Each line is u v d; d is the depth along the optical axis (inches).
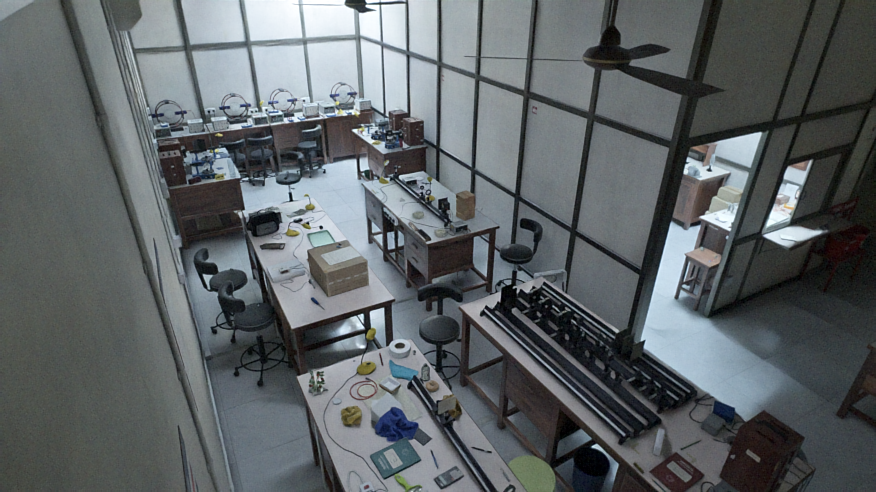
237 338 211.57
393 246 278.56
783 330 217.95
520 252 224.43
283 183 295.62
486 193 273.63
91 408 25.57
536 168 231.23
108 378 30.93
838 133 210.81
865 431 171.90
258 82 360.91
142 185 106.98
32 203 24.52
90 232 37.13
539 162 228.38
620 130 182.60
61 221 29.32
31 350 19.43
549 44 205.81
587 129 196.63
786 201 243.77
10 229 20.55
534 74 217.92
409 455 120.95
